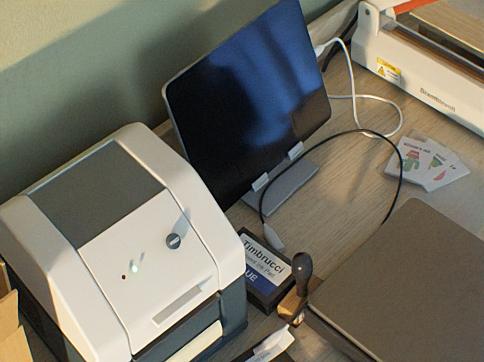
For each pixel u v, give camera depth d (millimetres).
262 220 1114
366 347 934
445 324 944
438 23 1281
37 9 976
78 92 1075
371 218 1115
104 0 1039
